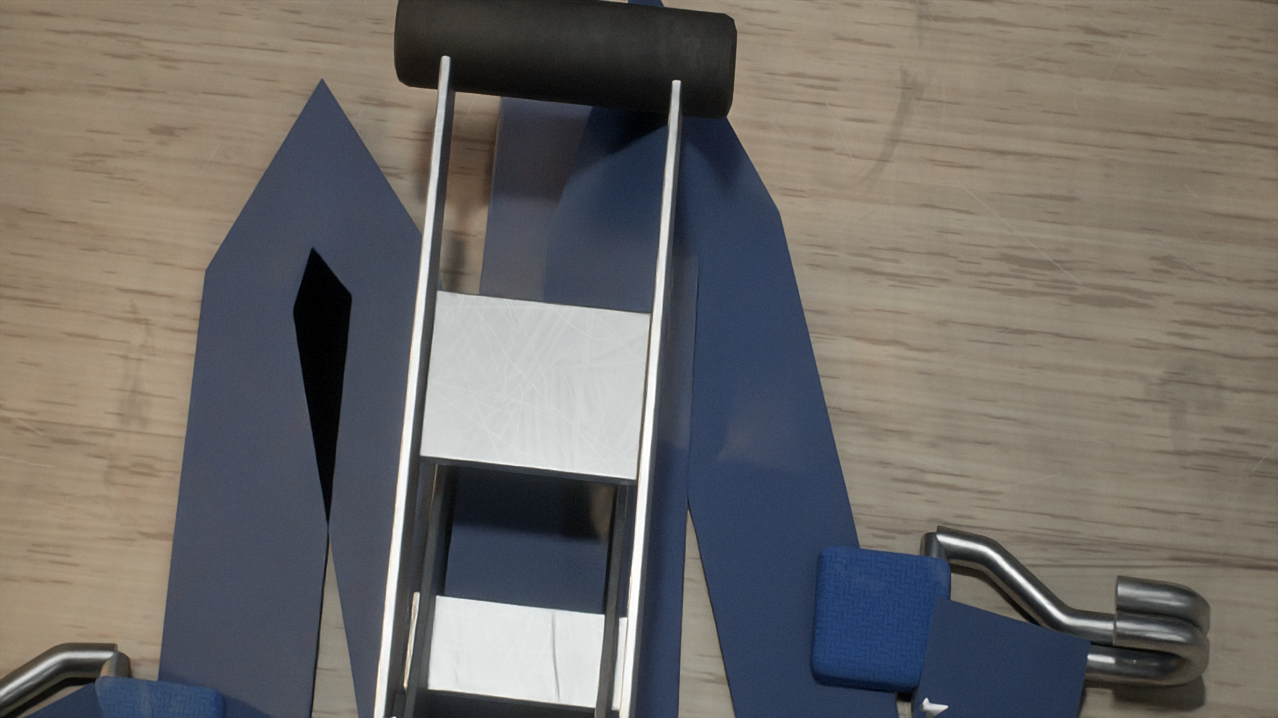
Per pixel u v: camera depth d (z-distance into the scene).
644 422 0.714
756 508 0.748
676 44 0.733
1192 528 0.749
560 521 0.741
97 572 0.749
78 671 0.736
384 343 0.762
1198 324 0.764
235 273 0.768
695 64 0.733
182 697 0.730
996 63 0.786
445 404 0.725
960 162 0.778
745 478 0.751
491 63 0.736
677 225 0.758
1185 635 0.715
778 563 0.744
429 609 0.720
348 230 0.771
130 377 0.764
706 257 0.768
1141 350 0.762
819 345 0.764
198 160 0.781
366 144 0.781
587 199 0.758
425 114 0.784
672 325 0.759
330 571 0.748
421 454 0.721
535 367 0.727
